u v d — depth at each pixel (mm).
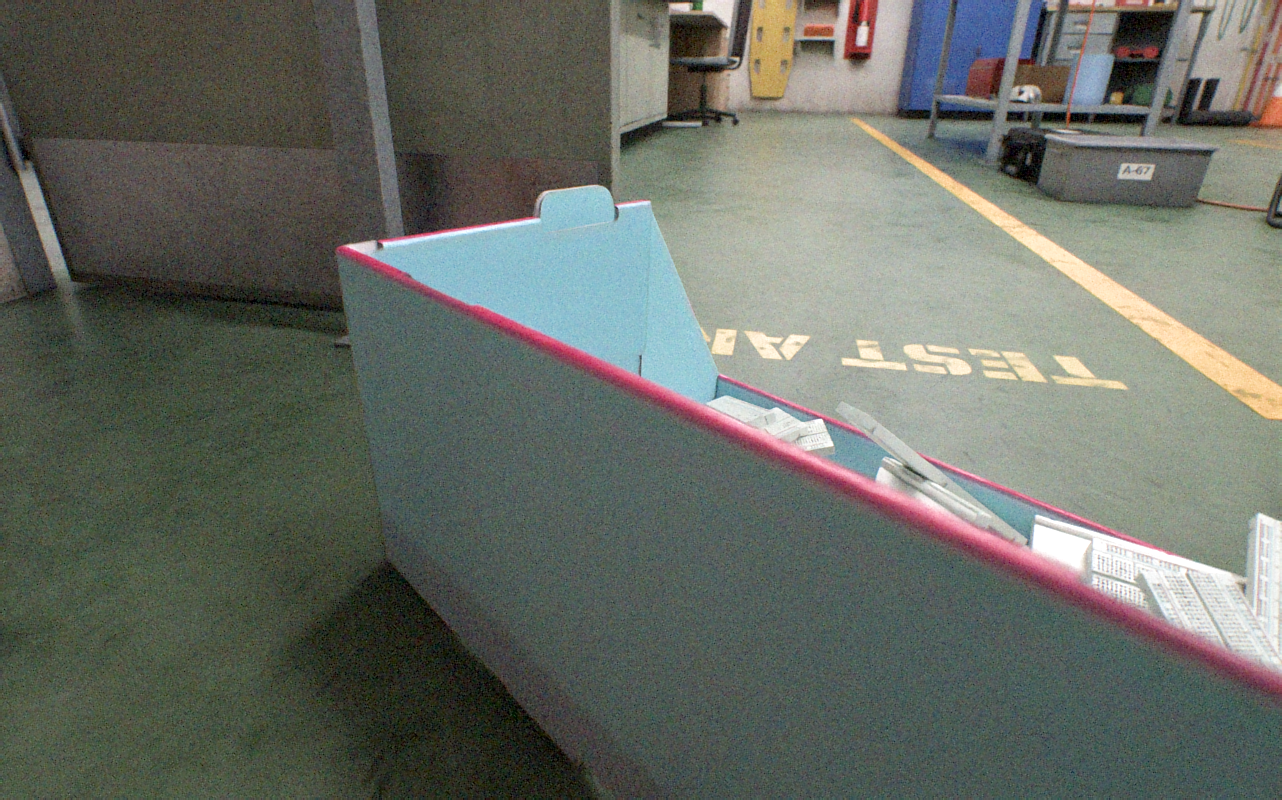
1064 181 2138
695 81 5618
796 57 6646
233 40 948
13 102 1073
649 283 640
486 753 389
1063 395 837
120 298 1139
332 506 606
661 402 242
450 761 384
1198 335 1038
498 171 931
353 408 781
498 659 422
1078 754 164
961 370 902
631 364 652
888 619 194
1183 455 707
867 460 646
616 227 588
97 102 1038
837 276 1319
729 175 2608
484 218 962
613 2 823
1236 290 1265
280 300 1103
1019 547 167
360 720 408
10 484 631
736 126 5033
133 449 692
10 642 459
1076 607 154
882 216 1887
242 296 1117
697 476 238
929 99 6053
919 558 181
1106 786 161
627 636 303
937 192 2289
